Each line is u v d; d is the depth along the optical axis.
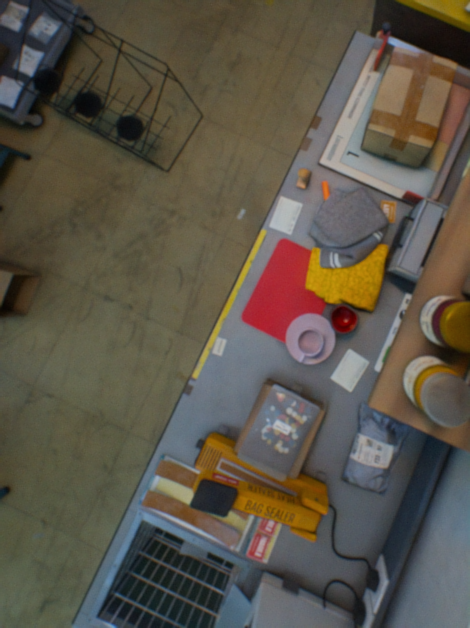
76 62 1.971
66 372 1.805
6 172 1.904
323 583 0.932
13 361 1.807
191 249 1.876
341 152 1.037
